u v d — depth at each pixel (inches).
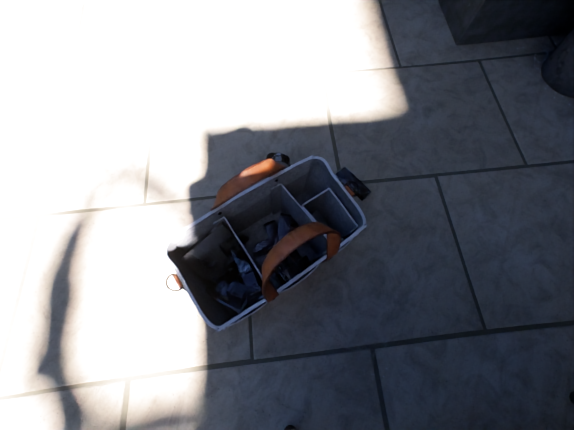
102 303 26.23
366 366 24.60
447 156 32.15
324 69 36.66
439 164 31.77
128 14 39.97
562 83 34.43
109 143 32.46
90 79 35.71
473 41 37.97
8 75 35.76
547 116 34.19
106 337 25.23
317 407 23.49
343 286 26.95
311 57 37.40
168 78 35.91
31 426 23.01
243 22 39.67
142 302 26.29
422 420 23.23
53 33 38.42
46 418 23.19
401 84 35.89
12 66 36.29
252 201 23.21
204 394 23.77
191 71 36.36
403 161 31.86
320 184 25.33
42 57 36.90
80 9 40.13
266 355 24.79
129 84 35.50
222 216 21.92
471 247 28.40
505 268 27.68
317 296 26.61
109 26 39.08
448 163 31.83
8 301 26.34
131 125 33.38
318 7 40.88
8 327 25.60
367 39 38.67
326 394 23.83
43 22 39.11
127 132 33.02
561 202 30.24
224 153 32.07
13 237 28.48
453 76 36.43
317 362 24.68
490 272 27.53
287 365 24.59
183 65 36.72
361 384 24.11
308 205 23.73
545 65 36.01
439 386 24.09
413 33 39.12
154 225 28.97
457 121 33.91
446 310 26.26
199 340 25.20
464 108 34.61
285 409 23.43
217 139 32.74
